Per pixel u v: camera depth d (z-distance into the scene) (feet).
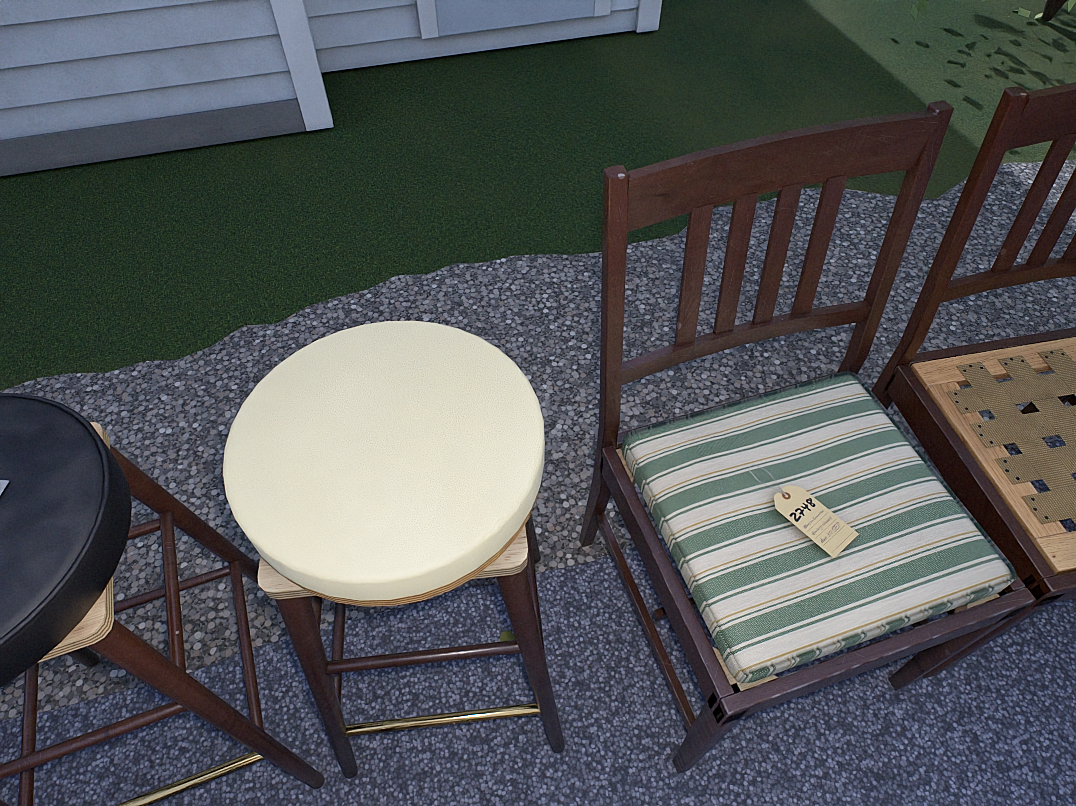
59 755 2.948
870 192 7.715
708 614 3.204
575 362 6.223
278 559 2.332
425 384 2.774
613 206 2.875
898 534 3.365
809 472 3.626
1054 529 3.559
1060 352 4.287
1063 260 4.018
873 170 3.246
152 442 5.723
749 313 6.582
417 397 2.734
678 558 3.402
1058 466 3.780
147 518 5.294
